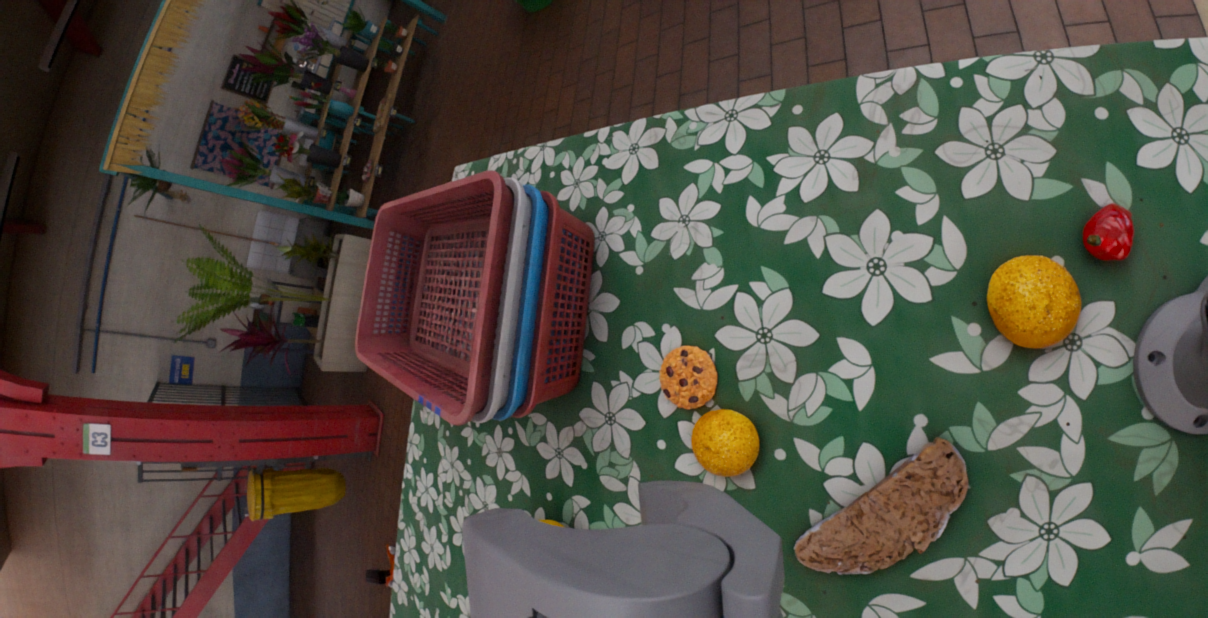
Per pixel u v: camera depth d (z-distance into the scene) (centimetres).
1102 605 11.2
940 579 21.1
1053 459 17.8
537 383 46.3
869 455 28.5
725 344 41.2
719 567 7.6
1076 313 17.8
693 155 48.9
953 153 27.8
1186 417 10.4
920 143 30.1
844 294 33.4
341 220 308.6
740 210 43.0
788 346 36.3
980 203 25.7
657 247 50.3
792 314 36.7
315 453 251.8
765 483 34.5
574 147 66.3
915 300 28.6
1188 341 10.8
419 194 60.3
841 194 35.1
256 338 272.3
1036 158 22.4
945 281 27.0
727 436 35.5
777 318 37.7
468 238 73.7
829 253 35.1
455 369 62.1
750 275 40.8
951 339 25.9
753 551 8.0
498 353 42.5
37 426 133.4
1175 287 13.1
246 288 267.0
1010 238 23.5
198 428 199.3
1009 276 21.7
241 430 218.0
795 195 38.6
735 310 41.2
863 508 26.7
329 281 339.2
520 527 11.7
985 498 20.8
